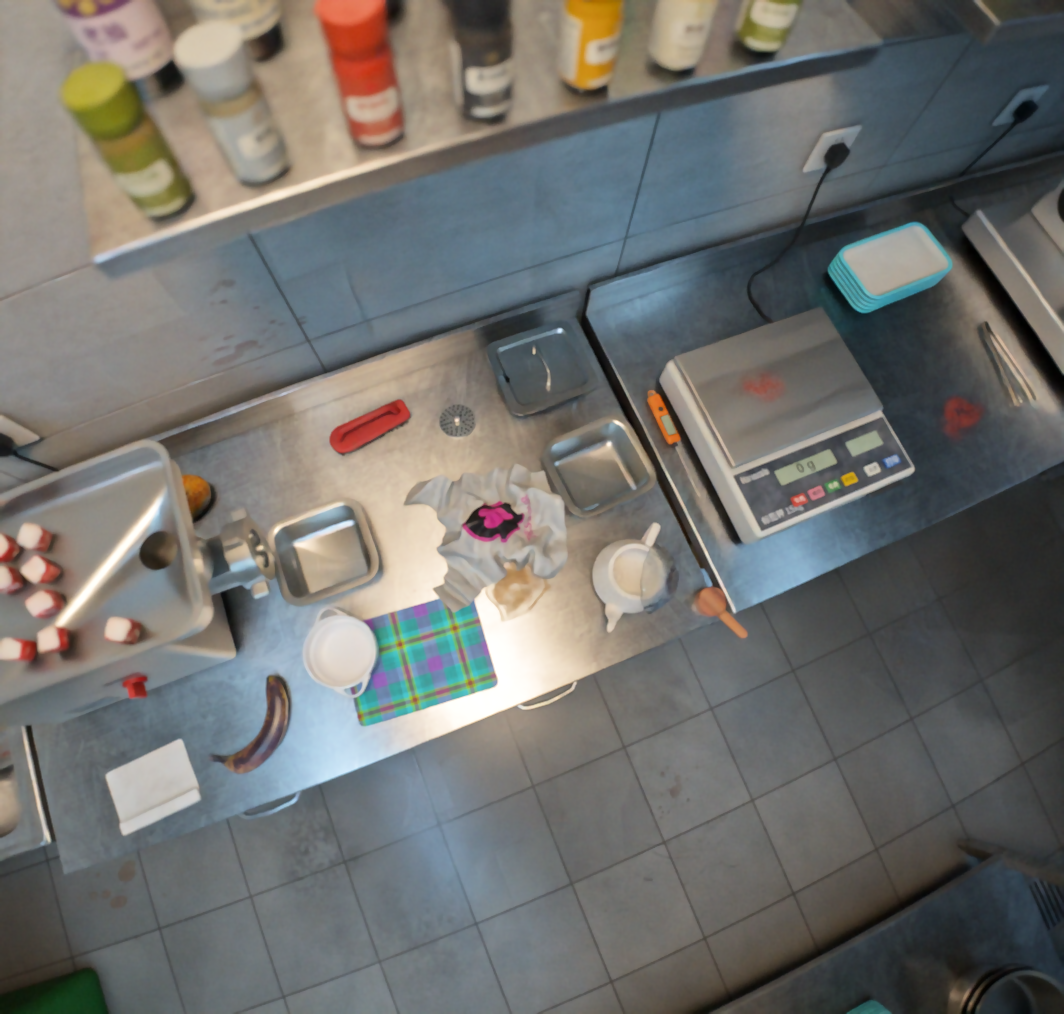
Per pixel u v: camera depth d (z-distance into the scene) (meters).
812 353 1.080
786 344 1.085
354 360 1.102
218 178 0.426
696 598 1.043
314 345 1.014
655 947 1.617
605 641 1.031
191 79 0.337
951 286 1.257
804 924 1.634
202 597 0.681
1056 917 1.650
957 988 1.383
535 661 1.020
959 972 1.421
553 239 0.994
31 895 1.613
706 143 0.904
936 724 1.798
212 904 1.628
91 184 0.425
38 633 0.682
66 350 0.792
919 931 1.453
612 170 0.889
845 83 0.875
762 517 1.009
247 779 0.957
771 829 1.711
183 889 1.637
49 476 0.719
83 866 0.909
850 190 1.178
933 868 1.676
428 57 0.464
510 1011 1.565
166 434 1.042
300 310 0.919
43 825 0.933
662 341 1.200
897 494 1.115
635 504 1.101
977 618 1.895
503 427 1.141
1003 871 1.494
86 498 0.762
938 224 1.307
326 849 1.680
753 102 0.852
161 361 0.896
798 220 1.219
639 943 1.620
